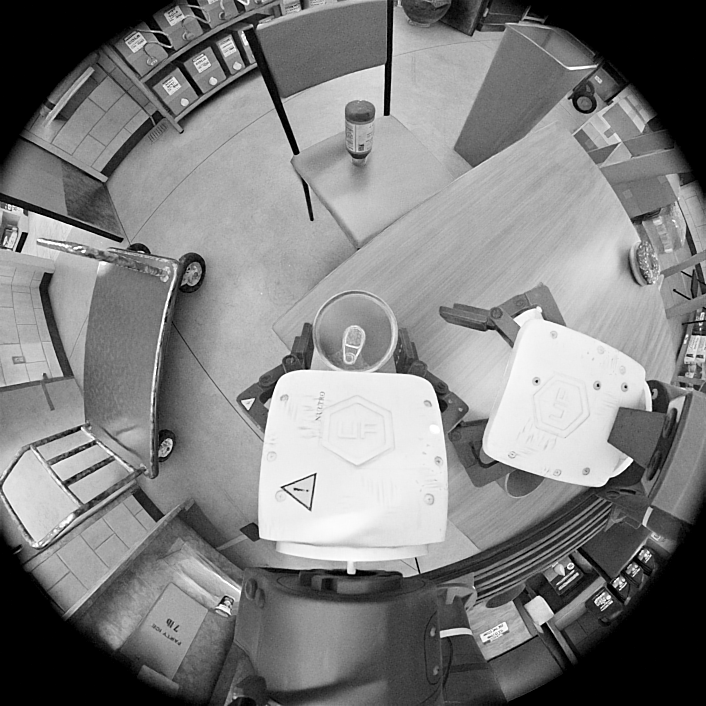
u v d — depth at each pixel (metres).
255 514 1.116
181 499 1.136
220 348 1.051
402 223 0.277
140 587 0.503
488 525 0.304
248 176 0.985
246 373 1.055
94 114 0.505
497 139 0.670
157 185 0.997
